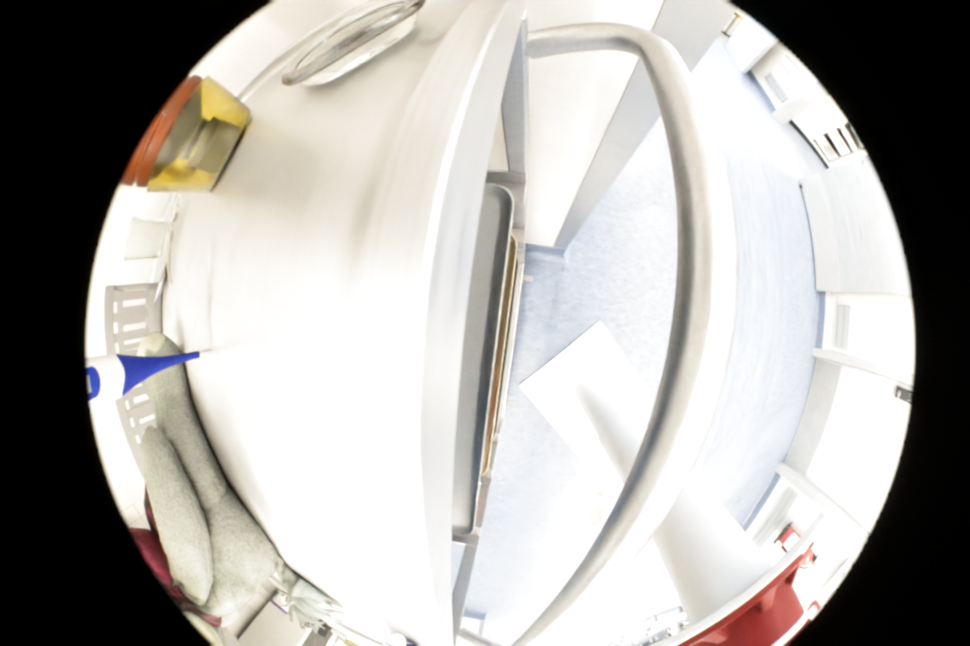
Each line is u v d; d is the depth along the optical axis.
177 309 0.062
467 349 0.287
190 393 0.068
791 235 0.672
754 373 0.870
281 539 0.074
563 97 0.160
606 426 0.587
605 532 0.070
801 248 0.663
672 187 0.794
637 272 0.886
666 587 1.202
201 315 0.054
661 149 0.759
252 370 0.051
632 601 1.256
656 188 0.808
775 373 0.845
